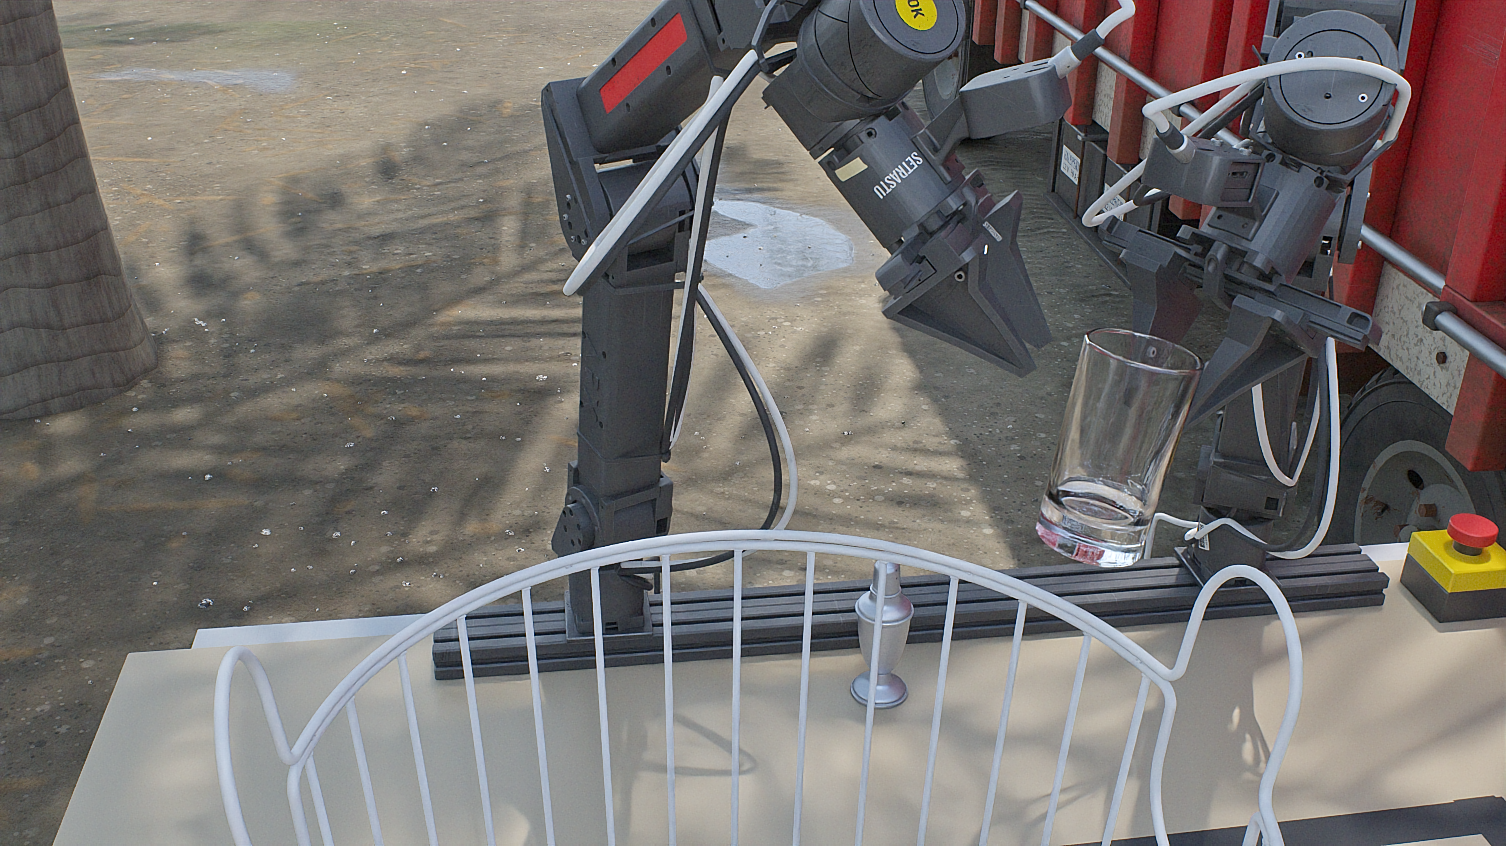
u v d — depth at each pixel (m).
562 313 3.669
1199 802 1.043
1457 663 1.196
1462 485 2.019
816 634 1.198
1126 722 1.123
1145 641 1.220
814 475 2.935
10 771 2.102
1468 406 1.837
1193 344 3.551
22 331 3.065
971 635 1.216
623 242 0.756
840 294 3.809
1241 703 1.146
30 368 3.092
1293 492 1.170
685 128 0.822
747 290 3.825
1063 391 3.302
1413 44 1.955
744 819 1.022
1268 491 1.161
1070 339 3.567
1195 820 1.026
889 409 3.207
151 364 3.329
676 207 0.962
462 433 3.077
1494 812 1.035
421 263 3.971
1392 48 0.693
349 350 3.449
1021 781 1.061
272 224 4.241
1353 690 1.162
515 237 4.166
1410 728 1.120
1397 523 2.262
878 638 0.767
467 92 5.634
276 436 3.052
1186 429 0.782
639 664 1.179
